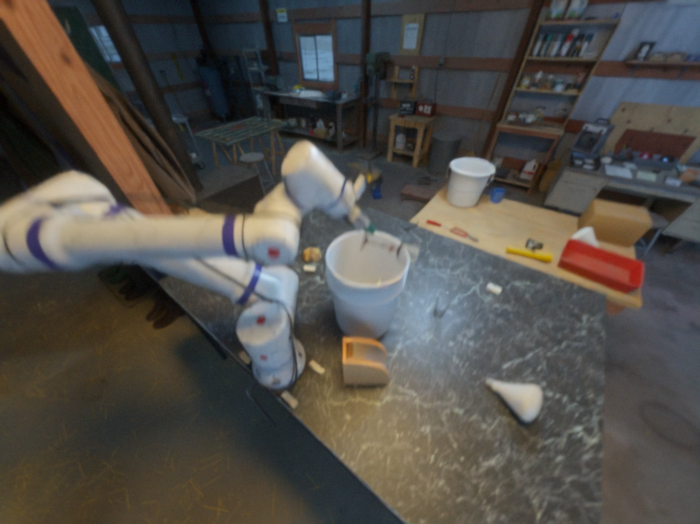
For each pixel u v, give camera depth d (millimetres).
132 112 1272
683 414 1623
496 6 3184
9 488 1412
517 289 1246
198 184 2418
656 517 1289
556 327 1086
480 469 743
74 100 978
